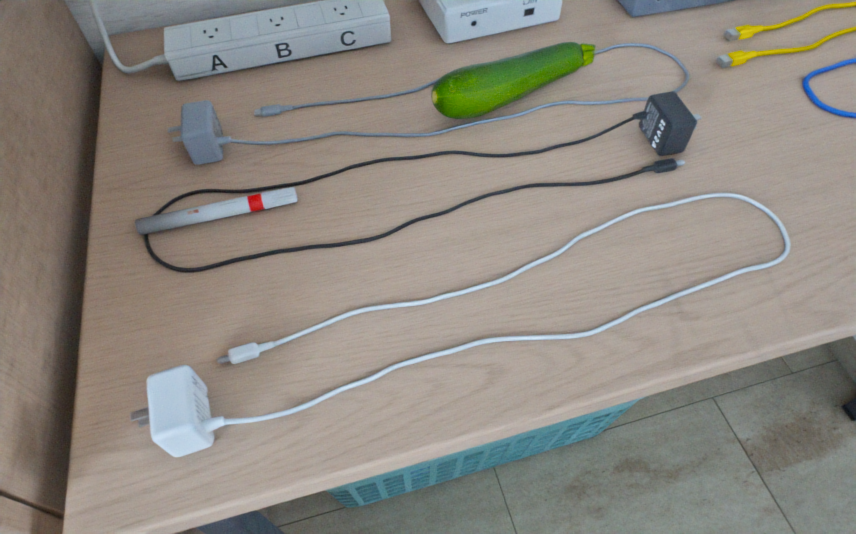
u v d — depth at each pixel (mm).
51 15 608
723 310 458
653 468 1098
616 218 511
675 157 559
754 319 452
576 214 519
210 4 708
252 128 596
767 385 1191
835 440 1122
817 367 1213
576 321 455
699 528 1034
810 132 576
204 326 459
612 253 493
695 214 516
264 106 607
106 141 589
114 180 556
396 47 674
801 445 1118
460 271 485
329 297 473
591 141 574
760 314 455
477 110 565
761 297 464
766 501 1059
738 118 591
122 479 390
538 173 550
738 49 660
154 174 560
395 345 446
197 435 379
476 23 660
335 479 393
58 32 615
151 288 481
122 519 375
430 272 485
